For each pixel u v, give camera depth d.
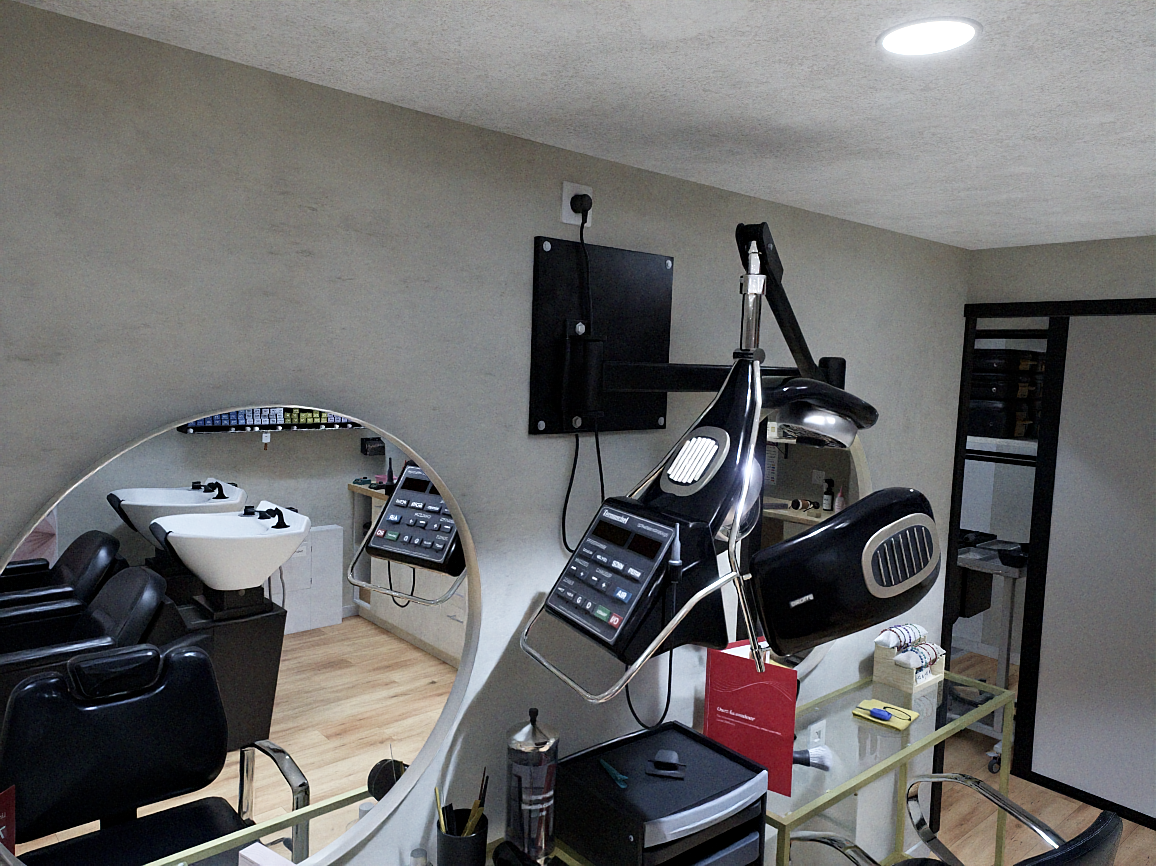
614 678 1.910
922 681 2.611
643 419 1.867
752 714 1.935
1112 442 3.410
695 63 1.173
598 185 1.738
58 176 1.113
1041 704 3.647
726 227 2.024
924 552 1.397
